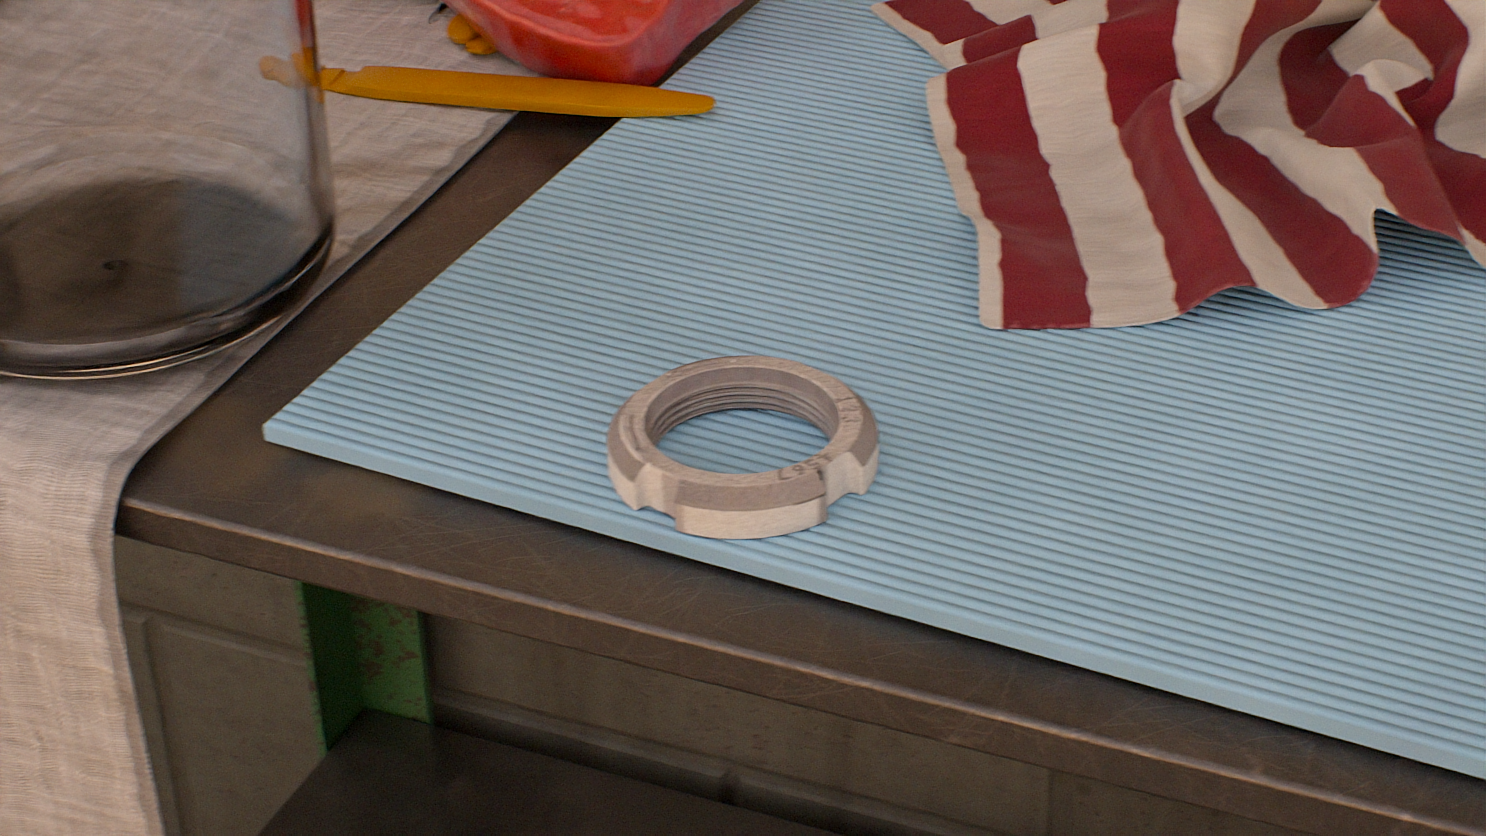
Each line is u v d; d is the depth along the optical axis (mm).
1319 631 537
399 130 741
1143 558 560
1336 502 575
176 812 1782
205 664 1692
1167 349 629
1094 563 558
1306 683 524
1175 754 516
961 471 588
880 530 570
